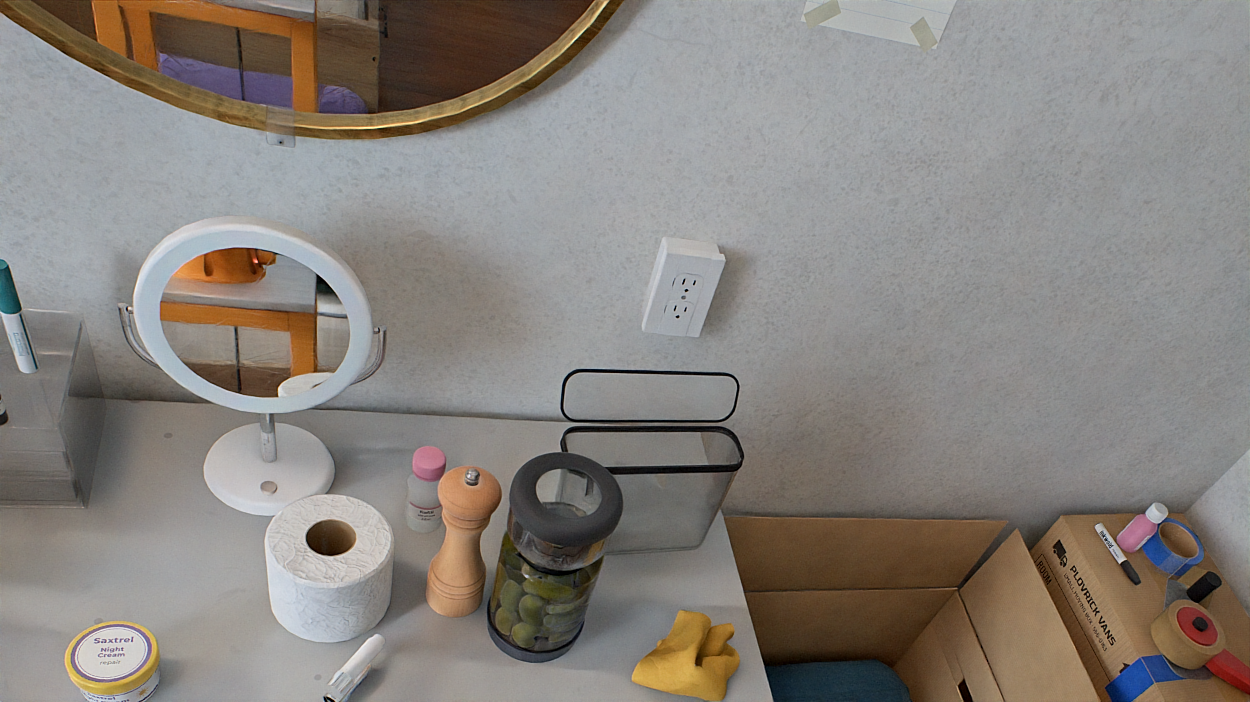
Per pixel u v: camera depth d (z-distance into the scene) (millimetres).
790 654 1910
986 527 1717
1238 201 1250
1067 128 1092
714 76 940
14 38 771
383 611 984
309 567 889
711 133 989
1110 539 1696
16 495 945
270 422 994
